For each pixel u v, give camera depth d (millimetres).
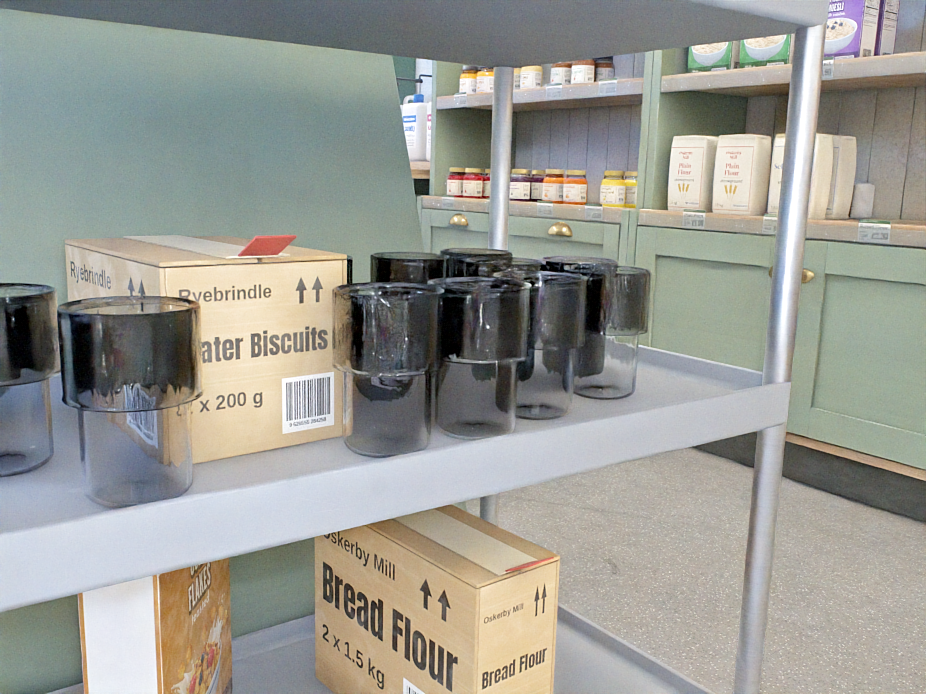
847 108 2350
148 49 950
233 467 603
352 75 1098
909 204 2243
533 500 1963
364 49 962
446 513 895
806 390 2039
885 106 2268
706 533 1806
